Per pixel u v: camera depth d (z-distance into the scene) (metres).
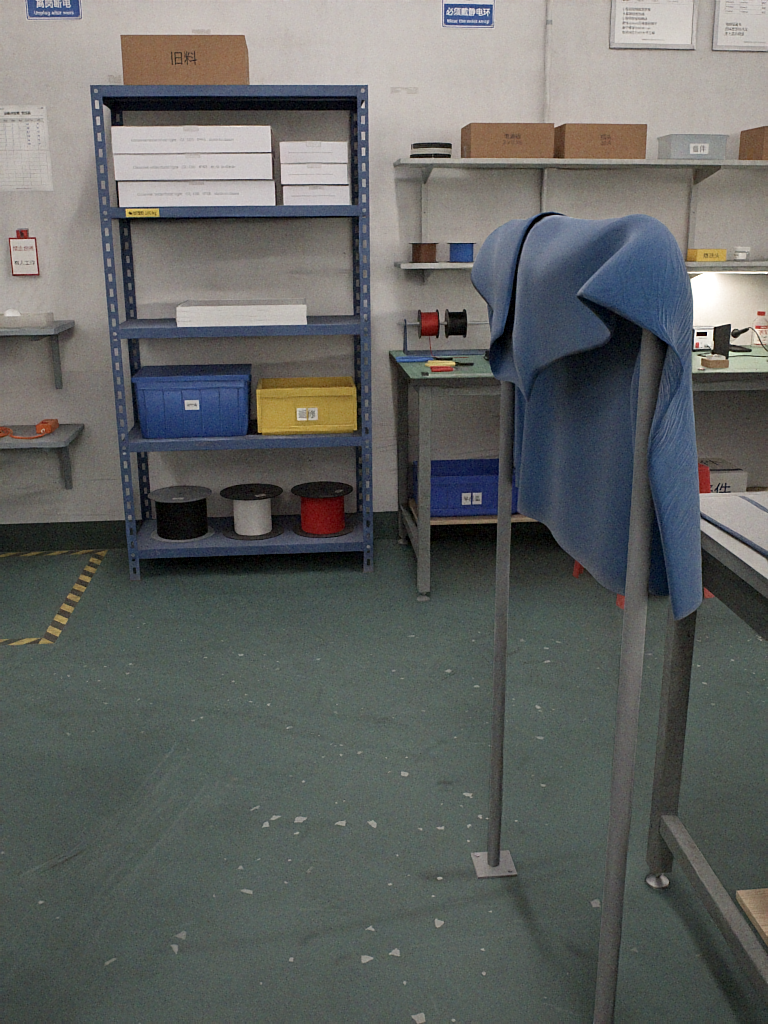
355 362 3.808
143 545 3.588
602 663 2.862
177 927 1.780
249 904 1.842
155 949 1.724
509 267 1.321
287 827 2.083
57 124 3.473
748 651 2.932
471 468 3.907
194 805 2.165
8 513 3.857
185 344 3.736
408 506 4.003
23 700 2.657
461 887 1.887
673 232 3.786
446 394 3.159
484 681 2.755
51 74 3.424
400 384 3.780
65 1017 1.570
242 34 3.446
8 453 3.790
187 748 2.407
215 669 2.843
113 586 3.516
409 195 3.657
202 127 3.154
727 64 3.626
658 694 2.667
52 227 3.570
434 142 3.403
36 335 3.386
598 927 1.772
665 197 3.745
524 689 2.705
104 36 3.405
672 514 0.980
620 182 3.714
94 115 3.112
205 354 3.753
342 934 1.761
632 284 0.926
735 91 3.656
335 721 2.536
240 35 3.128
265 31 3.450
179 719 2.551
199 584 3.530
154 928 1.778
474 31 3.514
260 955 1.710
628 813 1.130
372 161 3.610
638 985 1.632
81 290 3.643
